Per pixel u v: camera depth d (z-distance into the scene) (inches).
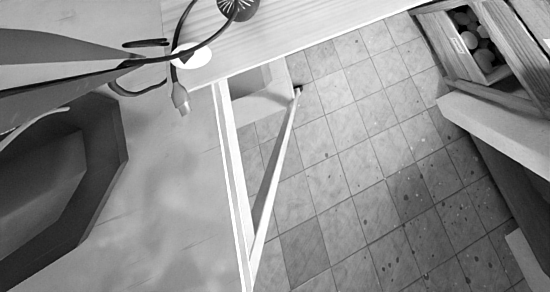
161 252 7.00
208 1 7.64
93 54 4.08
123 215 7.30
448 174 31.18
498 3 22.17
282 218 28.39
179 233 7.20
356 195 29.68
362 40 38.01
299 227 28.11
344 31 7.50
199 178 7.78
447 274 27.15
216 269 6.92
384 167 31.07
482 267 27.56
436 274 27.09
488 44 32.84
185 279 6.80
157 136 8.19
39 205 6.21
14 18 9.58
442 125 33.53
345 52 37.04
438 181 30.80
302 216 28.56
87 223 6.93
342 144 31.88
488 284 26.99
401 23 39.55
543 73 20.08
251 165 30.35
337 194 29.64
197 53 6.34
